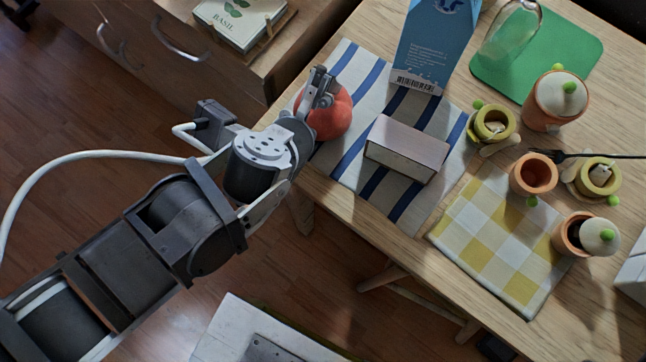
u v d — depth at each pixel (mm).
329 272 1345
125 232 380
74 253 381
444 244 623
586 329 596
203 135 499
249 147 430
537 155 616
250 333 848
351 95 685
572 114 599
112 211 1393
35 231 1376
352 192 645
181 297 1325
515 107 681
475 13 518
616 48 708
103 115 1479
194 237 389
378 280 1160
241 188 442
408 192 645
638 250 599
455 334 1299
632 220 635
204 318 1309
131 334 1297
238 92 829
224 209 401
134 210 409
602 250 568
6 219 403
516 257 619
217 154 456
